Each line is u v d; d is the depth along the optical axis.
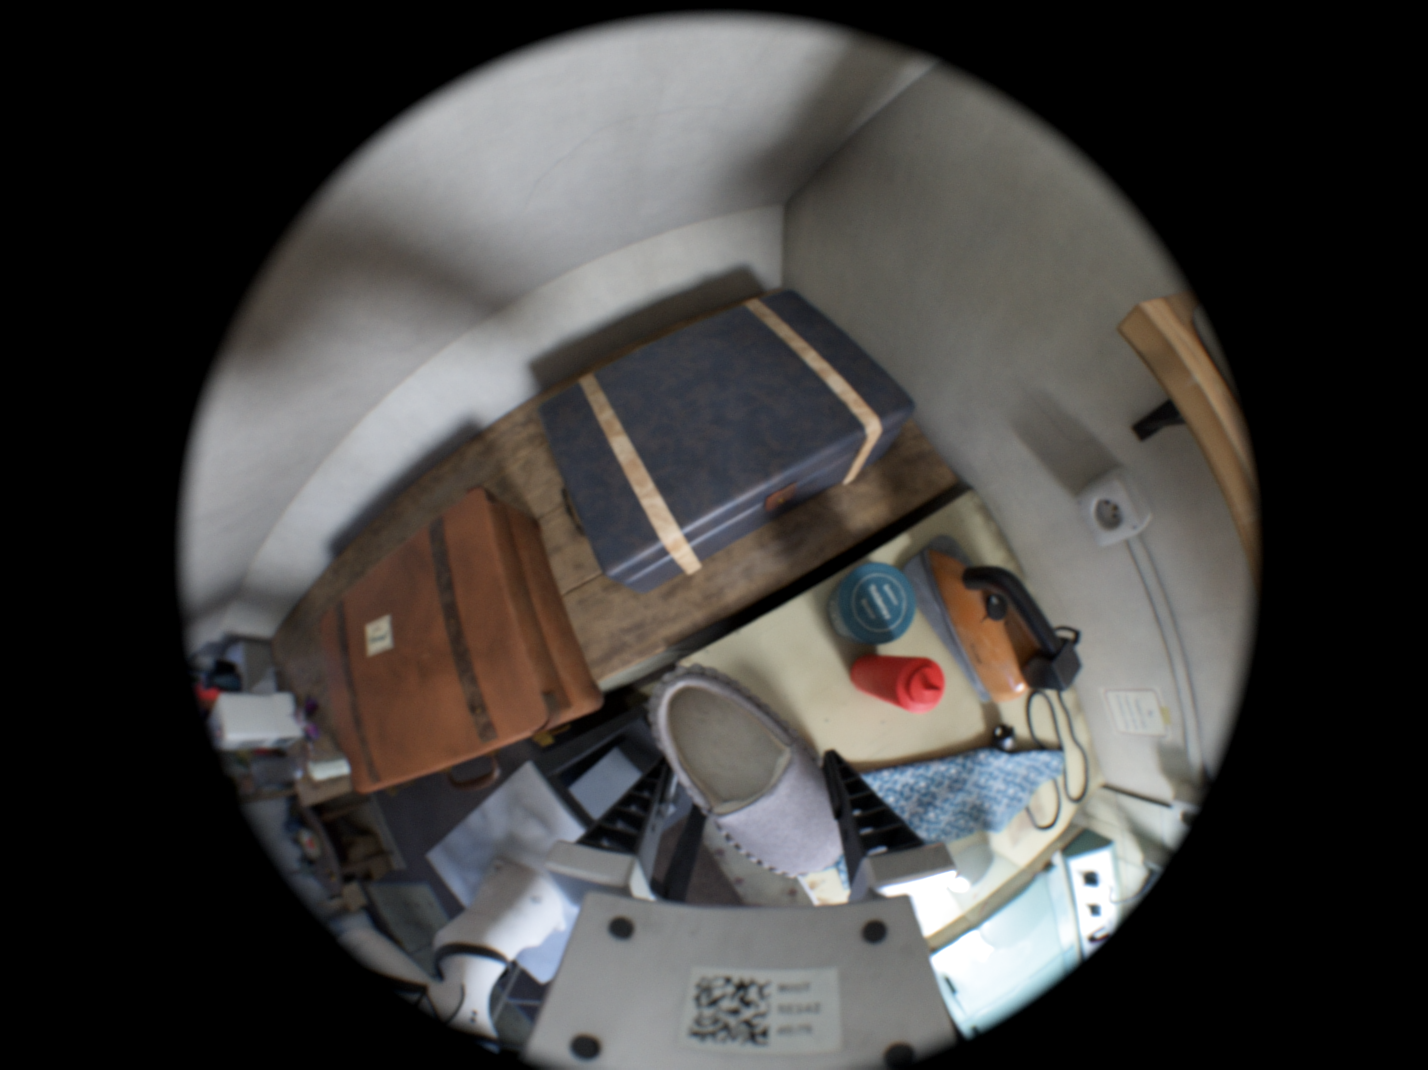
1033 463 0.354
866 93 0.160
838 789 0.113
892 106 0.175
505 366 0.544
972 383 0.389
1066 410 0.269
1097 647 0.330
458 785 0.385
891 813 0.093
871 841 0.087
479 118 0.092
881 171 0.271
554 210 0.264
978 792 0.367
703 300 0.634
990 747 0.373
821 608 0.466
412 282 0.231
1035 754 0.357
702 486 0.384
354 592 0.398
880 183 0.288
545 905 0.380
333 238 0.101
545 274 0.411
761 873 1.042
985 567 0.351
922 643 0.440
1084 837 0.286
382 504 0.609
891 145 0.226
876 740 0.413
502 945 0.258
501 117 0.102
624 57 0.087
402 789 1.199
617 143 0.193
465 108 0.077
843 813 0.103
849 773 0.121
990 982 0.223
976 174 0.178
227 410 0.120
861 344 0.566
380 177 0.086
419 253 0.197
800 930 0.052
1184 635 0.180
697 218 0.439
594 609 0.513
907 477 0.525
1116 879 0.198
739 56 0.107
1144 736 0.243
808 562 0.504
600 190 0.265
